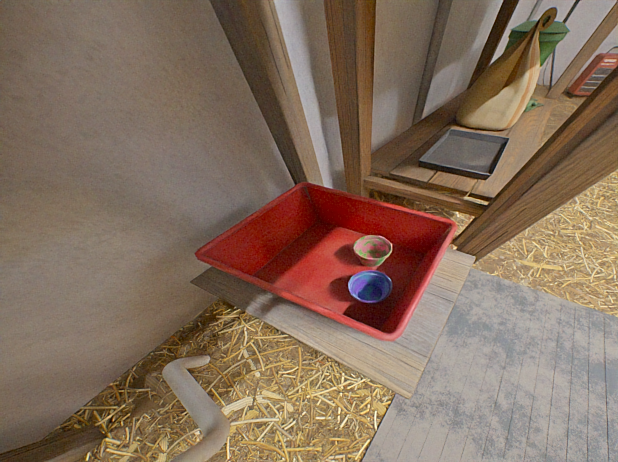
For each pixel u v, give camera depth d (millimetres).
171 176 332
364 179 651
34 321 297
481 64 1138
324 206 447
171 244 396
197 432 417
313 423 427
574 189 243
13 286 263
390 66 637
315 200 441
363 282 382
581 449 402
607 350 517
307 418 432
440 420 428
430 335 343
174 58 264
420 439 410
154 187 323
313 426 424
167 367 397
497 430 419
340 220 471
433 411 438
